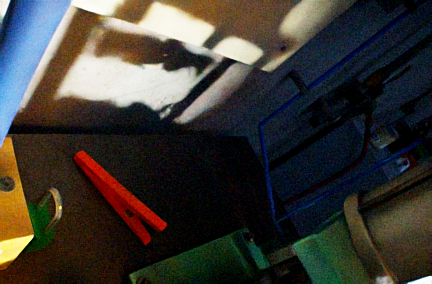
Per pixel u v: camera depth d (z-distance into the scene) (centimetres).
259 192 67.1
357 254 25.2
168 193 48.4
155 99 50.3
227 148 68.1
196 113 61.7
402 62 74.2
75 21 29.7
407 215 23.6
